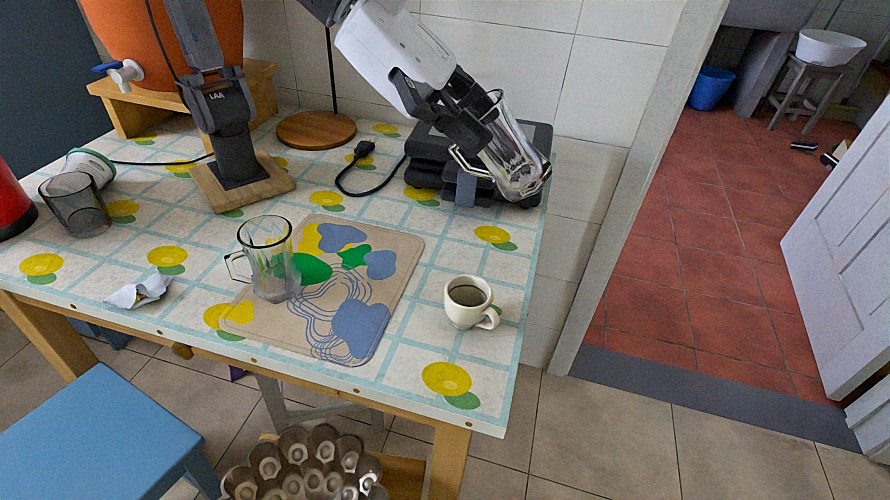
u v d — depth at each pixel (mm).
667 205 2221
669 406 1392
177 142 918
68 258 655
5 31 961
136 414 817
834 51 2563
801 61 2692
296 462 723
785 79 3262
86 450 766
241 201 762
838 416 1393
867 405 1317
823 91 3243
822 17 2986
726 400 1415
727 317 1682
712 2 735
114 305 579
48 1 1027
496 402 517
